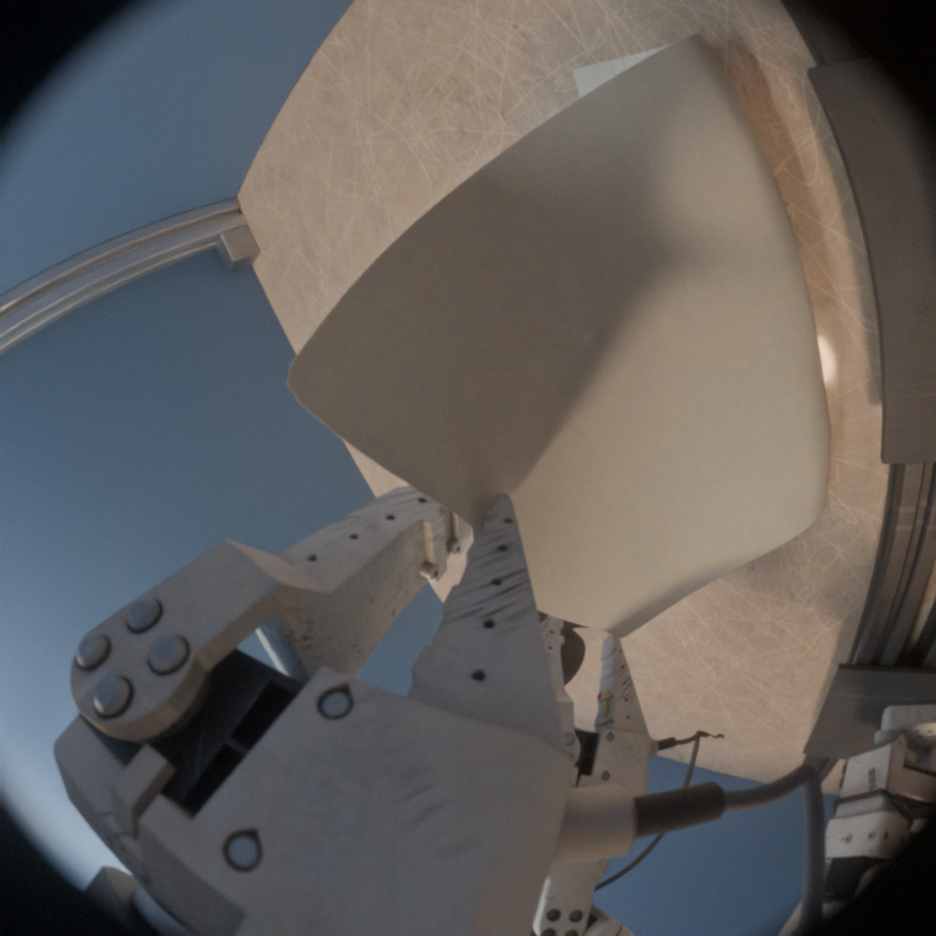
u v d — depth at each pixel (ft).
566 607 0.467
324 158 0.815
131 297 1.002
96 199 0.627
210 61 0.460
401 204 0.783
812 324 0.370
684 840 1.102
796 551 0.647
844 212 0.323
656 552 0.495
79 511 0.896
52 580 0.805
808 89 0.250
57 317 0.804
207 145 0.750
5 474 0.708
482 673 0.169
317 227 0.984
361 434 0.222
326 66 0.626
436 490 0.255
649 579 0.535
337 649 0.218
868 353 0.399
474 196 0.282
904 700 0.455
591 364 0.361
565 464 0.383
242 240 1.172
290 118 0.784
